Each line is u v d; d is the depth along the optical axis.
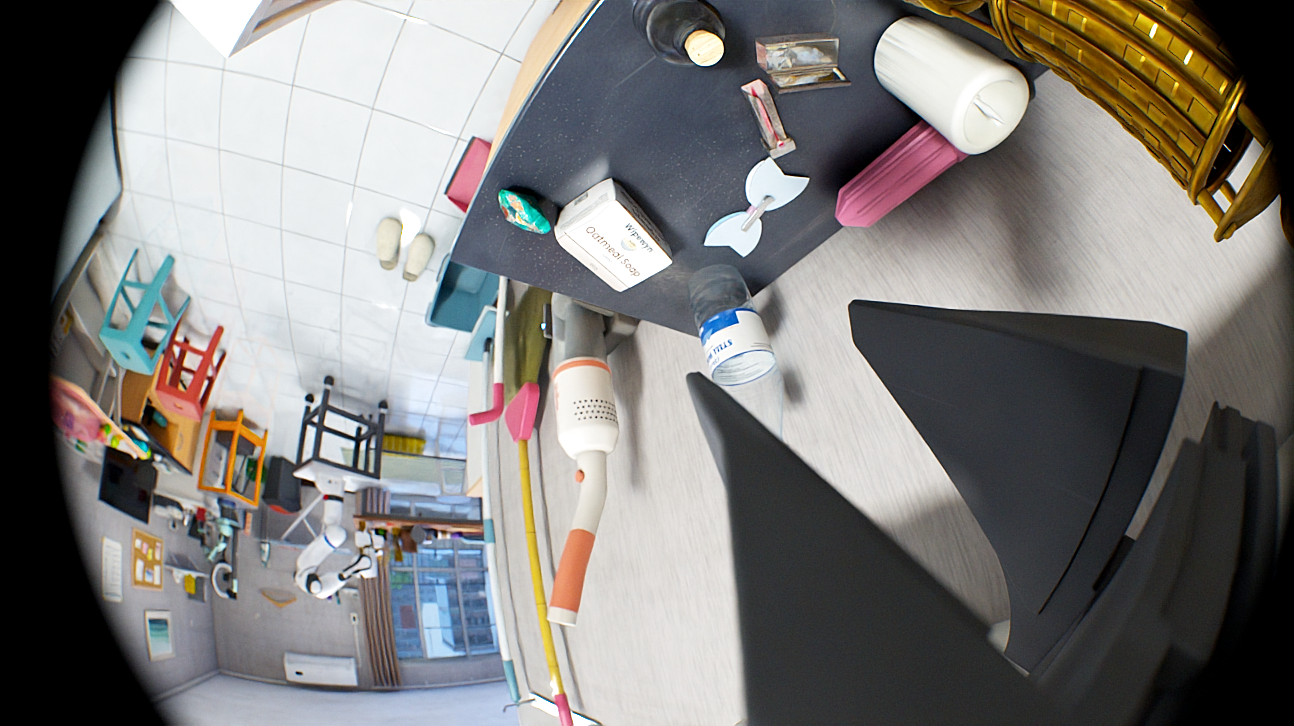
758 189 0.316
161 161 0.356
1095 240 0.195
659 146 0.266
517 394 0.868
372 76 0.655
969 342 0.062
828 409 0.382
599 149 0.257
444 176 1.021
